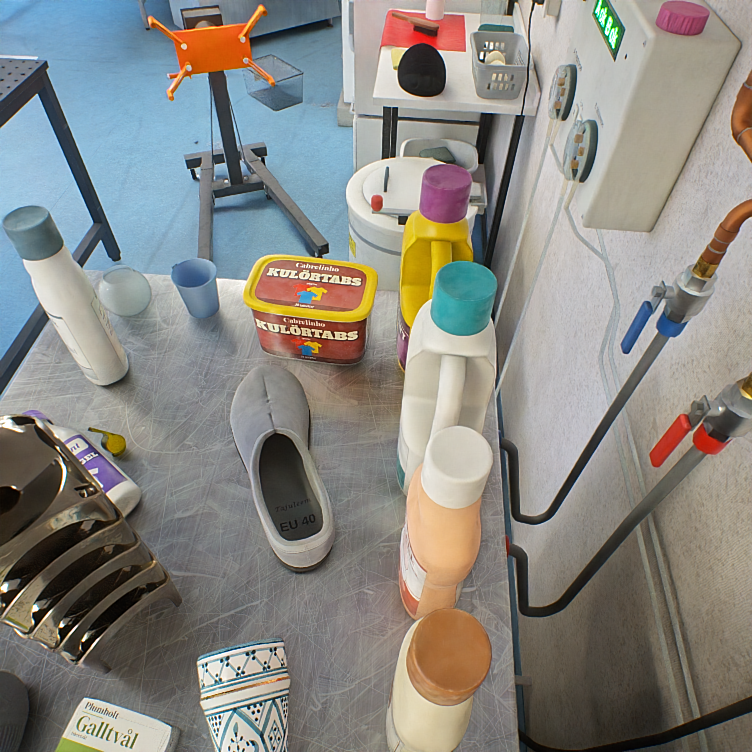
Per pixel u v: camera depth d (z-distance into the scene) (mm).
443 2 2289
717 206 739
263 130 3494
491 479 677
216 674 468
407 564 527
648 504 697
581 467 938
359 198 1804
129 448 692
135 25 4547
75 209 2927
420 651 328
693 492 746
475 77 1897
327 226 2884
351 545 621
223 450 693
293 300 716
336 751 499
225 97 2512
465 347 508
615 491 1003
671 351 837
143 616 567
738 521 645
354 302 717
